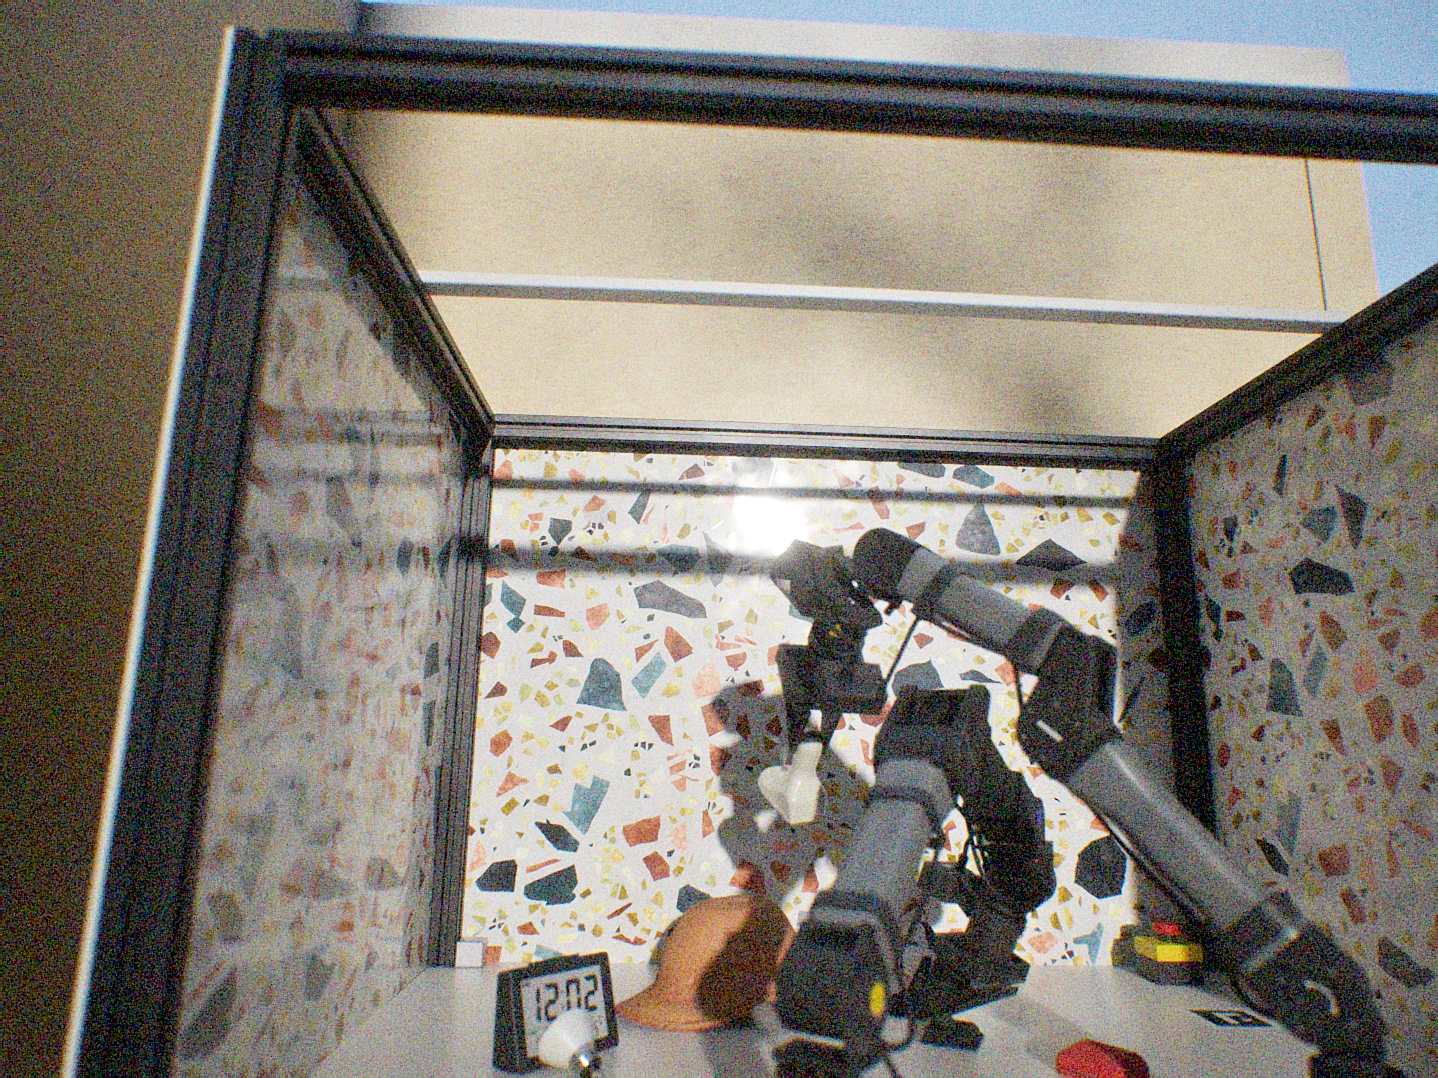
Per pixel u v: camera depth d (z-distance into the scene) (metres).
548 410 1.766
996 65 1.968
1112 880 1.472
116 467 1.154
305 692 0.883
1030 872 1.043
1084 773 0.798
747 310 1.827
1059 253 1.884
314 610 0.899
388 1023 1.081
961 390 1.811
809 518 1.569
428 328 1.132
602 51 0.717
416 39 0.710
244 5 1.439
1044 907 1.458
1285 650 1.304
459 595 1.470
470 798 1.439
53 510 1.042
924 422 1.794
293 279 0.826
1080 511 1.598
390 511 1.128
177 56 1.260
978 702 0.896
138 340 1.192
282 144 0.713
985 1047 1.034
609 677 1.496
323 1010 0.950
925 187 1.902
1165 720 1.531
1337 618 1.202
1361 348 1.135
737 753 1.482
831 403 1.794
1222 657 1.456
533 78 0.709
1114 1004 1.220
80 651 1.095
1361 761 1.153
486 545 1.514
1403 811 1.085
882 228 1.877
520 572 1.523
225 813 0.730
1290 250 1.909
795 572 1.016
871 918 0.695
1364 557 1.157
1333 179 1.946
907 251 1.869
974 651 1.537
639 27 1.949
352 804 1.022
